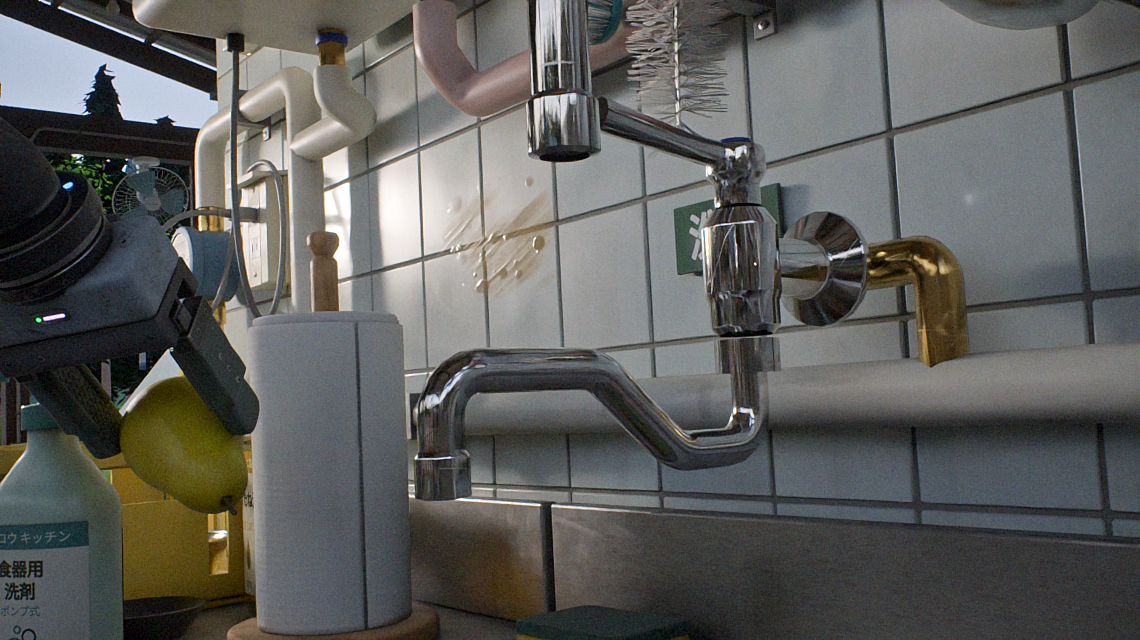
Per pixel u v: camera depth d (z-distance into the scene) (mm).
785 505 645
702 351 701
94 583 630
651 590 709
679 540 689
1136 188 487
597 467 784
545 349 442
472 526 878
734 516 653
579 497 800
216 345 577
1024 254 529
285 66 1228
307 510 745
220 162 1314
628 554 728
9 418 5856
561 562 785
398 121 1021
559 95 310
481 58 910
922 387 516
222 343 583
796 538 614
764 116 662
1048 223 520
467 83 837
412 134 1000
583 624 653
